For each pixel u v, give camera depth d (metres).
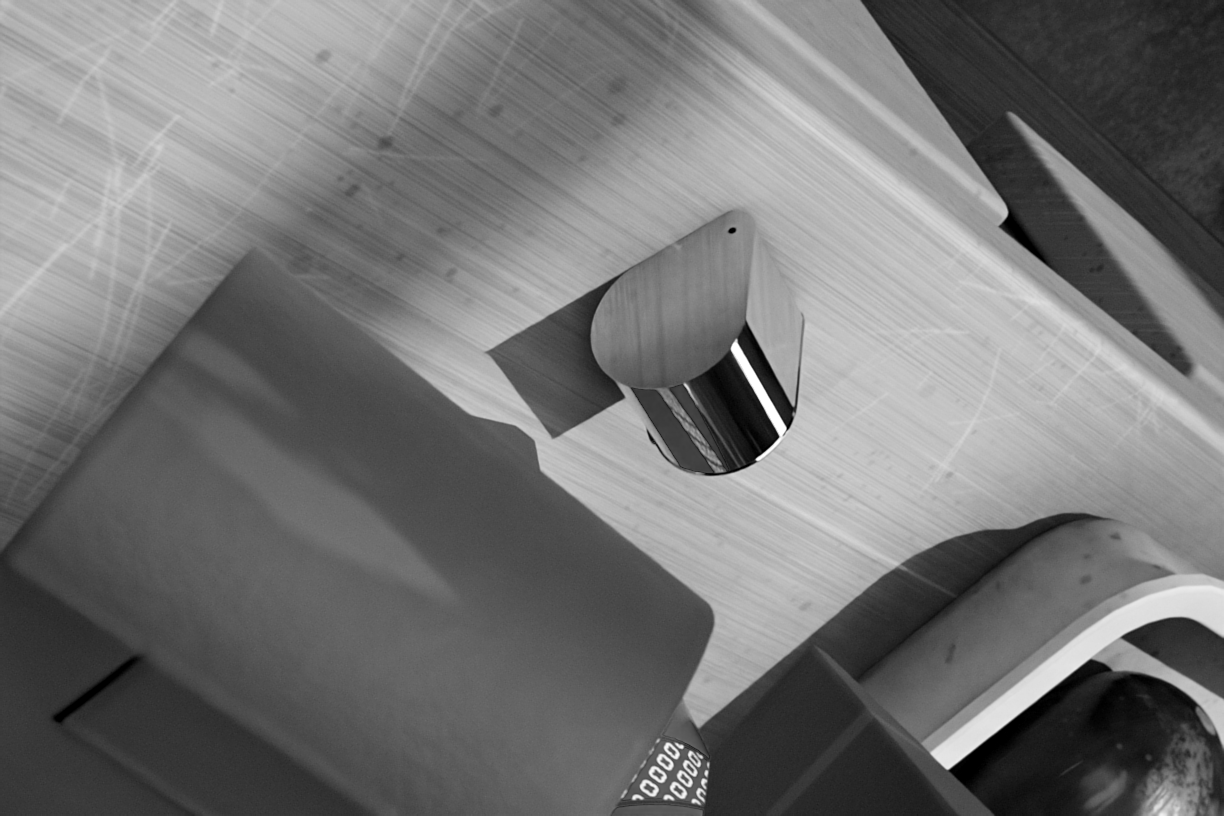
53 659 0.064
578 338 0.407
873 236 0.415
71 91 0.334
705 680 0.496
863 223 0.411
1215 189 1.736
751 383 0.391
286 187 0.360
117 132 0.342
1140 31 1.588
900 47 1.294
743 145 0.388
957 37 1.304
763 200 0.399
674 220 0.395
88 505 0.067
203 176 0.353
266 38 0.339
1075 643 0.468
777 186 0.397
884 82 0.528
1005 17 1.534
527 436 0.145
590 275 0.397
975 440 0.468
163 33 0.332
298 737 0.069
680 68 0.371
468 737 0.070
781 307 0.404
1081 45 1.578
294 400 0.071
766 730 0.149
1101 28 1.573
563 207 0.384
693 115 0.379
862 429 0.453
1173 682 0.558
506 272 0.390
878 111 0.503
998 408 0.463
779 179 0.396
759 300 0.393
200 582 0.068
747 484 0.453
